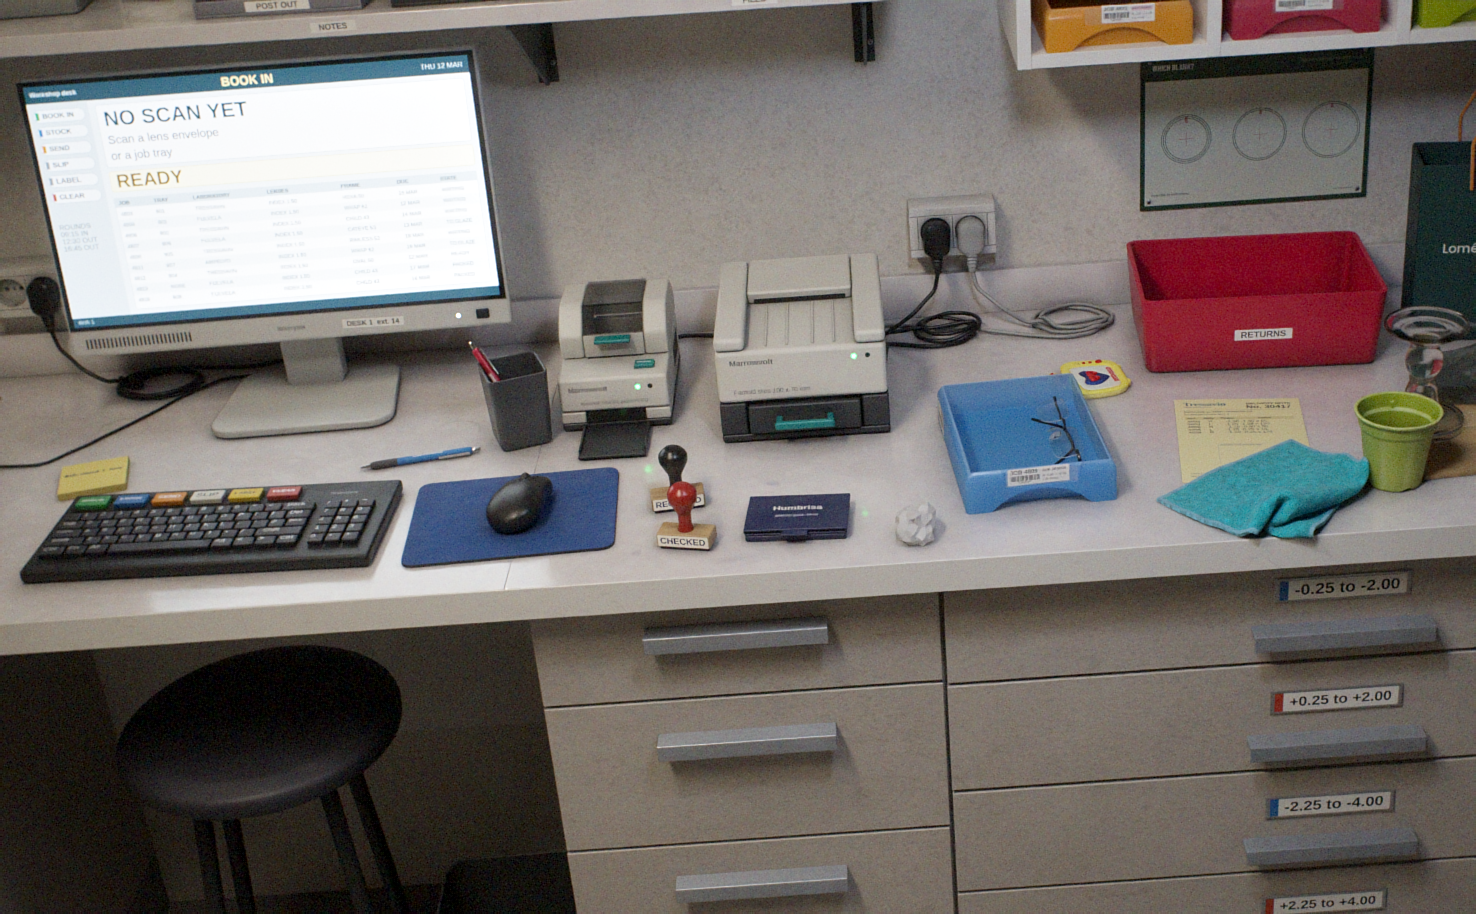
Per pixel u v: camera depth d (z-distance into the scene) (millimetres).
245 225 2378
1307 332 2411
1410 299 2479
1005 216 2596
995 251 2571
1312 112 2544
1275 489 2080
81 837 2744
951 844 2318
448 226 2395
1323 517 2091
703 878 2294
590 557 2116
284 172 2359
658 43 2471
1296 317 2400
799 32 2472
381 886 3066
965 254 2557
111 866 2843
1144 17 2221
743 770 2234
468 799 2996
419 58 2323
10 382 2616
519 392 2318
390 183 2372
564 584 2069
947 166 2561
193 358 2628
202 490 2269
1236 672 2199
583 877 2295
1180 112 2537
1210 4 2212
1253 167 2575
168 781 2248
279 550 2132
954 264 2625
